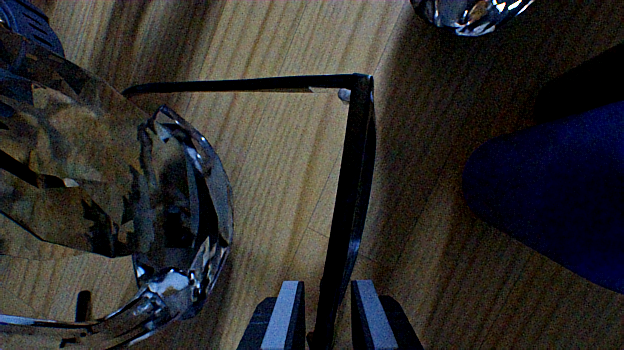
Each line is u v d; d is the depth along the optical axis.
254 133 0.123
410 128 0.106
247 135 0.124
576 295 0.093
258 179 0.123
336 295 0.068
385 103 0.109
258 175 0.123
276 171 0.121
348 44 0.112
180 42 0.133
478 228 0.101
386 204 0.109
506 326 0.099
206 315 0.131
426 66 0.105
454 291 0.103
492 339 0.100
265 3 0.121
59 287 0.155
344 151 0.066
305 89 0.075
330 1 0.114
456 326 0.103
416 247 0.106
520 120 0.097
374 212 0.110
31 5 0.148
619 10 0.090
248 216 0.124
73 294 0.152
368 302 0.077
